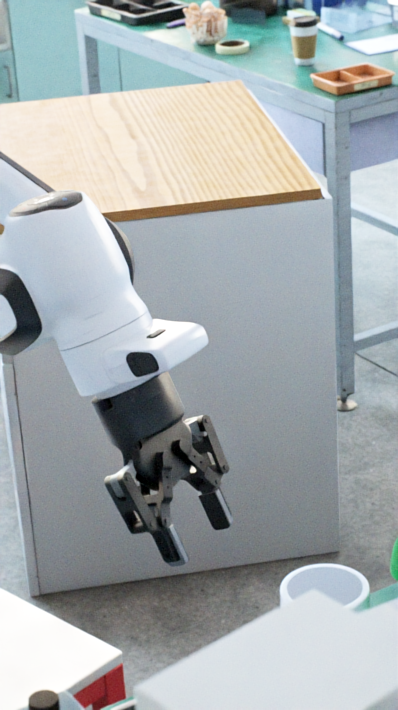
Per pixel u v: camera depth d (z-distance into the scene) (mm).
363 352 4109
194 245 2930
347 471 3560
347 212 3621
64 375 2992
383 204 5084
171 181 3006
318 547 3250
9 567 3283
